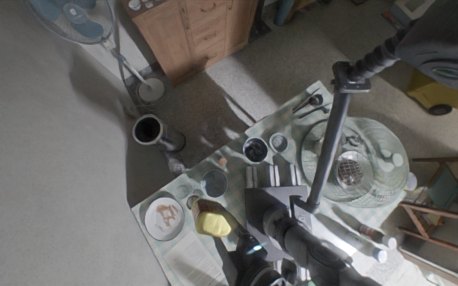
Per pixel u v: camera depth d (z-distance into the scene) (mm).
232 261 169
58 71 539
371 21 1674
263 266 159
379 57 137
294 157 526
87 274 269
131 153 735
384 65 138
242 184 503
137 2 672
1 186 219
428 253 925
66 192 330
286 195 452
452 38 61
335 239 466
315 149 502
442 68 76
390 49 125
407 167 365
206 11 842
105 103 773
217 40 1163
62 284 223
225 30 1116
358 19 1671
